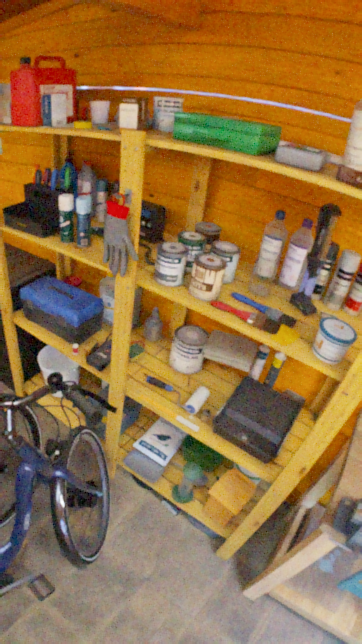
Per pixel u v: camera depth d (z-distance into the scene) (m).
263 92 0.962
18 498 1.195
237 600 1.389
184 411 1.405
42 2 1.241
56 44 1.381
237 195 1.228
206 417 1.341
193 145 0.824
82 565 1.322
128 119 0.921
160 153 1.359
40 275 2.039
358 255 0.928
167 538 1.672
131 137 0.886
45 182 1.495
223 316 1.004
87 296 1.738
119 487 1.918
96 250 1.351
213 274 1.011
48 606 1.412
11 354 2.076
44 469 1.202
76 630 1.325
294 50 0.816
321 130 0.902
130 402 2.167
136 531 1.711
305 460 0.968
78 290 1.786
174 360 1.576
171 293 1.100
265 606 1.346
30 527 1.730
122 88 1.309
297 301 1.029
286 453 1.221
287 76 0.880
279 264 1.240
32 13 1.324
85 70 1.368
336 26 0.685
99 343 1.744
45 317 1.771
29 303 1.793
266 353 1.366
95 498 1.509
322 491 1.425
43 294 1.759
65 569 1.557
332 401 0.826
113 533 1.705
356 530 0.748
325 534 0.906
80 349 1.710
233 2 0.839
